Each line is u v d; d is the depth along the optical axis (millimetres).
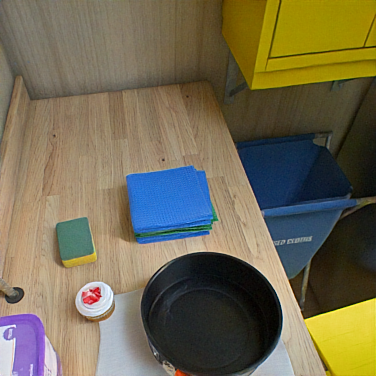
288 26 646
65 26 867
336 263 1353
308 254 1221
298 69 723
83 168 820
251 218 701
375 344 574
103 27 878
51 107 977
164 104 954
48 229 716
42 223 726
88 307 550
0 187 701
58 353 560
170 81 1007
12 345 447
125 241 686
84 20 861
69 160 840
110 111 949
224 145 838
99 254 671
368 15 644
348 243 1260
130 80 992
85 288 578
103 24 873
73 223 678
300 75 734
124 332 573
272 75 727
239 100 1080
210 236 681
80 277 643
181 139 862
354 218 1208
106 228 708
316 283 1531
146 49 931
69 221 682
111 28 882
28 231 716
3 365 432
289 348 543
